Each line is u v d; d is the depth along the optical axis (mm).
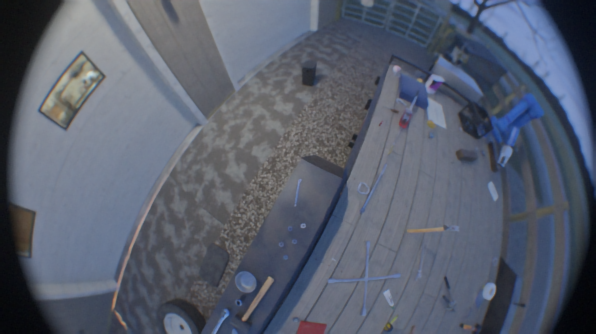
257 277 640
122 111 893
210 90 1747
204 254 1347
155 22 650
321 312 738
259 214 1509
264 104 2039
